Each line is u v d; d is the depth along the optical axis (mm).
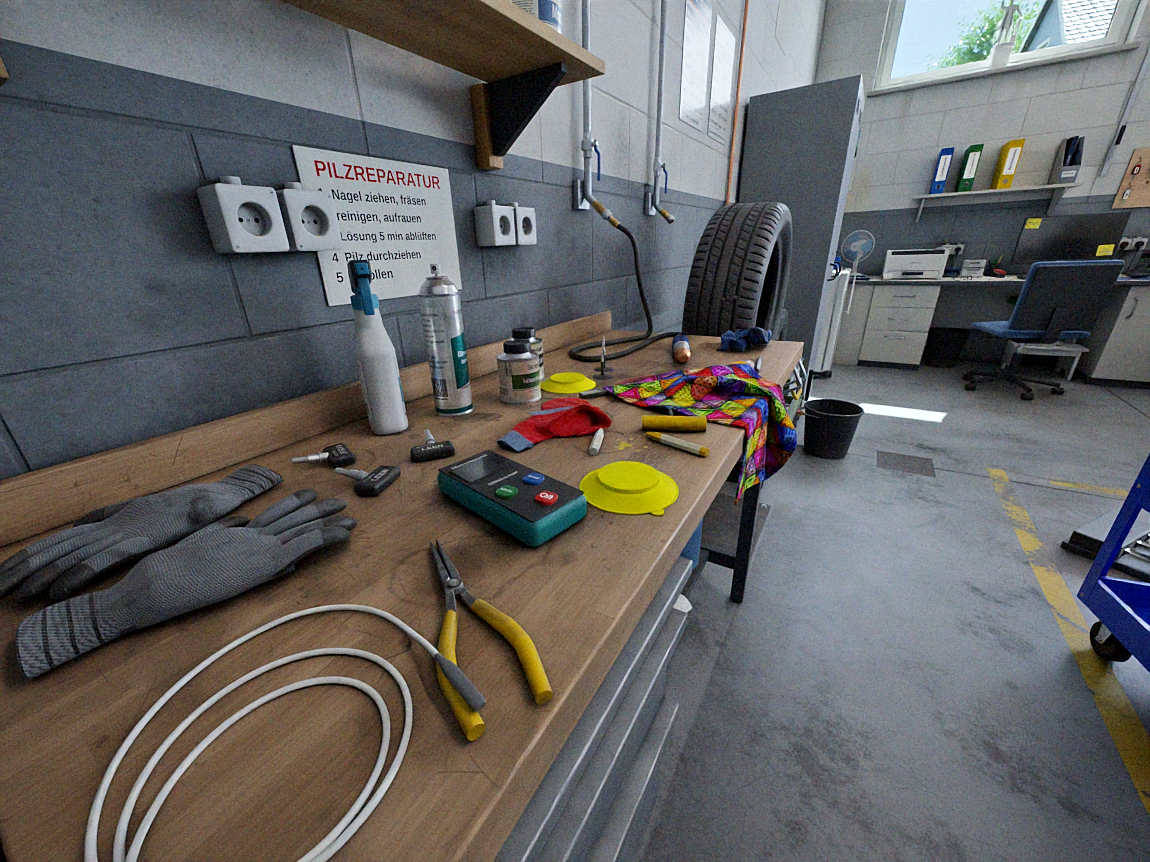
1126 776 985
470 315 993
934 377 3706
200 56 543
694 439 626
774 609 1455
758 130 2428
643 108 1487
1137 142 3245
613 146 1371
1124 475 2152
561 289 1273
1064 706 1131
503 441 615
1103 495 2000
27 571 375
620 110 1368
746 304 1278
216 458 587
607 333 1408
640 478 490
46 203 464
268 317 654
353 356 777
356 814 222
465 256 950
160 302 552
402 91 767
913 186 3936
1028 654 1271
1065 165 3293
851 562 1651
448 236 897
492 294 1040
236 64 573
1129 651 1119
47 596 378
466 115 888
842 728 1098
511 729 258
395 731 260
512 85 847
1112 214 3270
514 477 476
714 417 691
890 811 938
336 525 420
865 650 1300
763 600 1493
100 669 308
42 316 475
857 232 4046
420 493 515
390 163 766
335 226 660
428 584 373
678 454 584
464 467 500
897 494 2069
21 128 443
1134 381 3269
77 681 300
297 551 381
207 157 565
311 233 651
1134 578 1528
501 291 1064
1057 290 2864
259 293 639
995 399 3173
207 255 582
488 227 941
